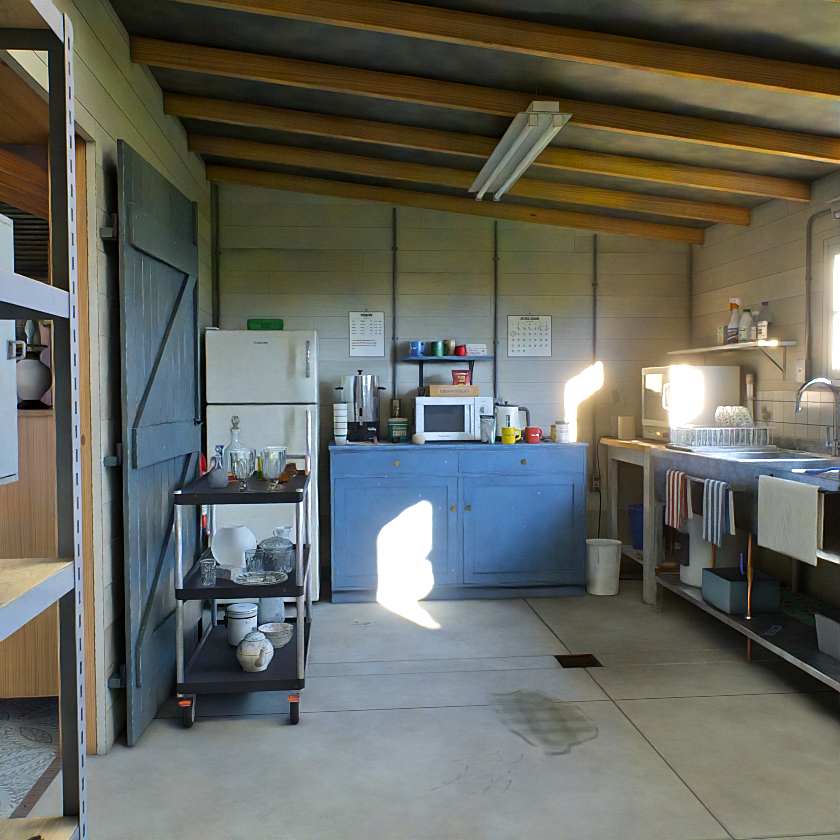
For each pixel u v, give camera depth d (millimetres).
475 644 4016
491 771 2682
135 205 2855
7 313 1339
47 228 5229
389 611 4620
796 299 4255
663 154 3939
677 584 4366
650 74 3051
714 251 5179
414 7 2701
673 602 4786
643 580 4822
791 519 3025
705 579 4017
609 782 2603
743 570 4081
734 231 4915
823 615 3205
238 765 2733
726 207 4709
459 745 2878
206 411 4604
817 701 3267
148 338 3059
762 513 3234
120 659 3002
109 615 2864
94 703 2810
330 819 2387
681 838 2277
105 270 2849
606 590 4955
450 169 4556
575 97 3350
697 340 5435
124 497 2830
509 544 4867
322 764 2737
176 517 2985
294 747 2868
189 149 4424
